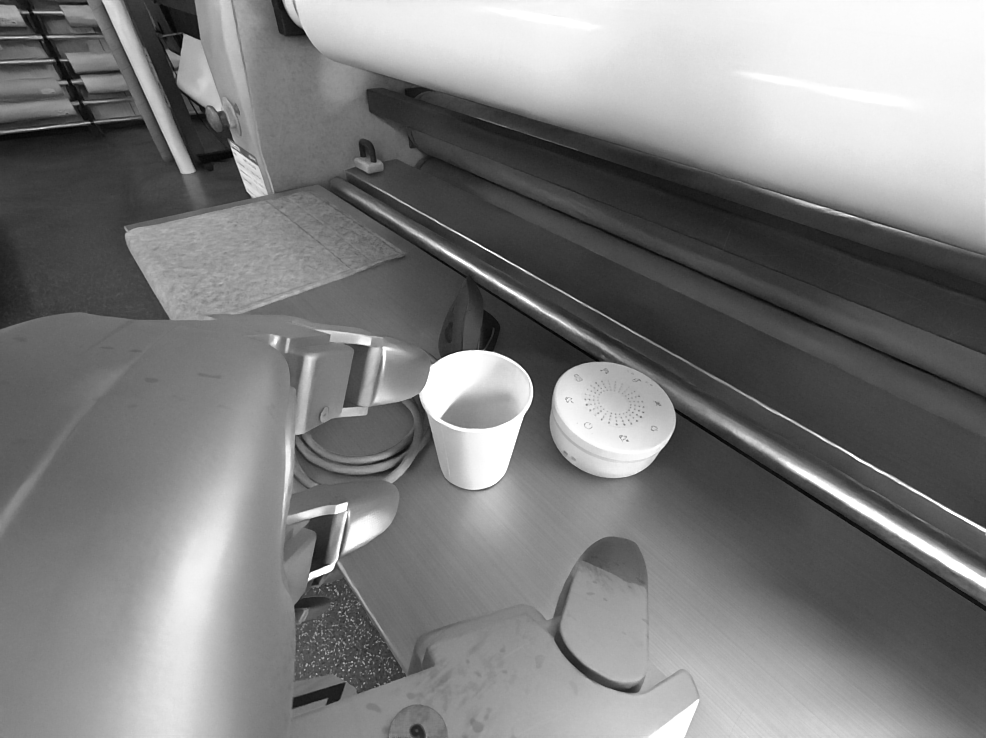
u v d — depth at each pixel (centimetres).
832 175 22.6
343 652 98.0
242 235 60.3
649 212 47.6
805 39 20.6
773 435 38.0
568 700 5.0
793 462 36.5
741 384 42.3
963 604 28.0
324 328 11.3
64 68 343.2
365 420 36.9
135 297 196.6
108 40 277.3
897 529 32.4
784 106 22.0
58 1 318.5
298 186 78.6
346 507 13.4
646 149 31.1
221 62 64.9
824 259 37.4
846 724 22.9
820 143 21.8
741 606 27.2
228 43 61.5
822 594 28.0
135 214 261.1
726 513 32.1
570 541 29.8
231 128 72.8
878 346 44.3
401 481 32.6
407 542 29.1
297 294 50.7
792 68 21.2
